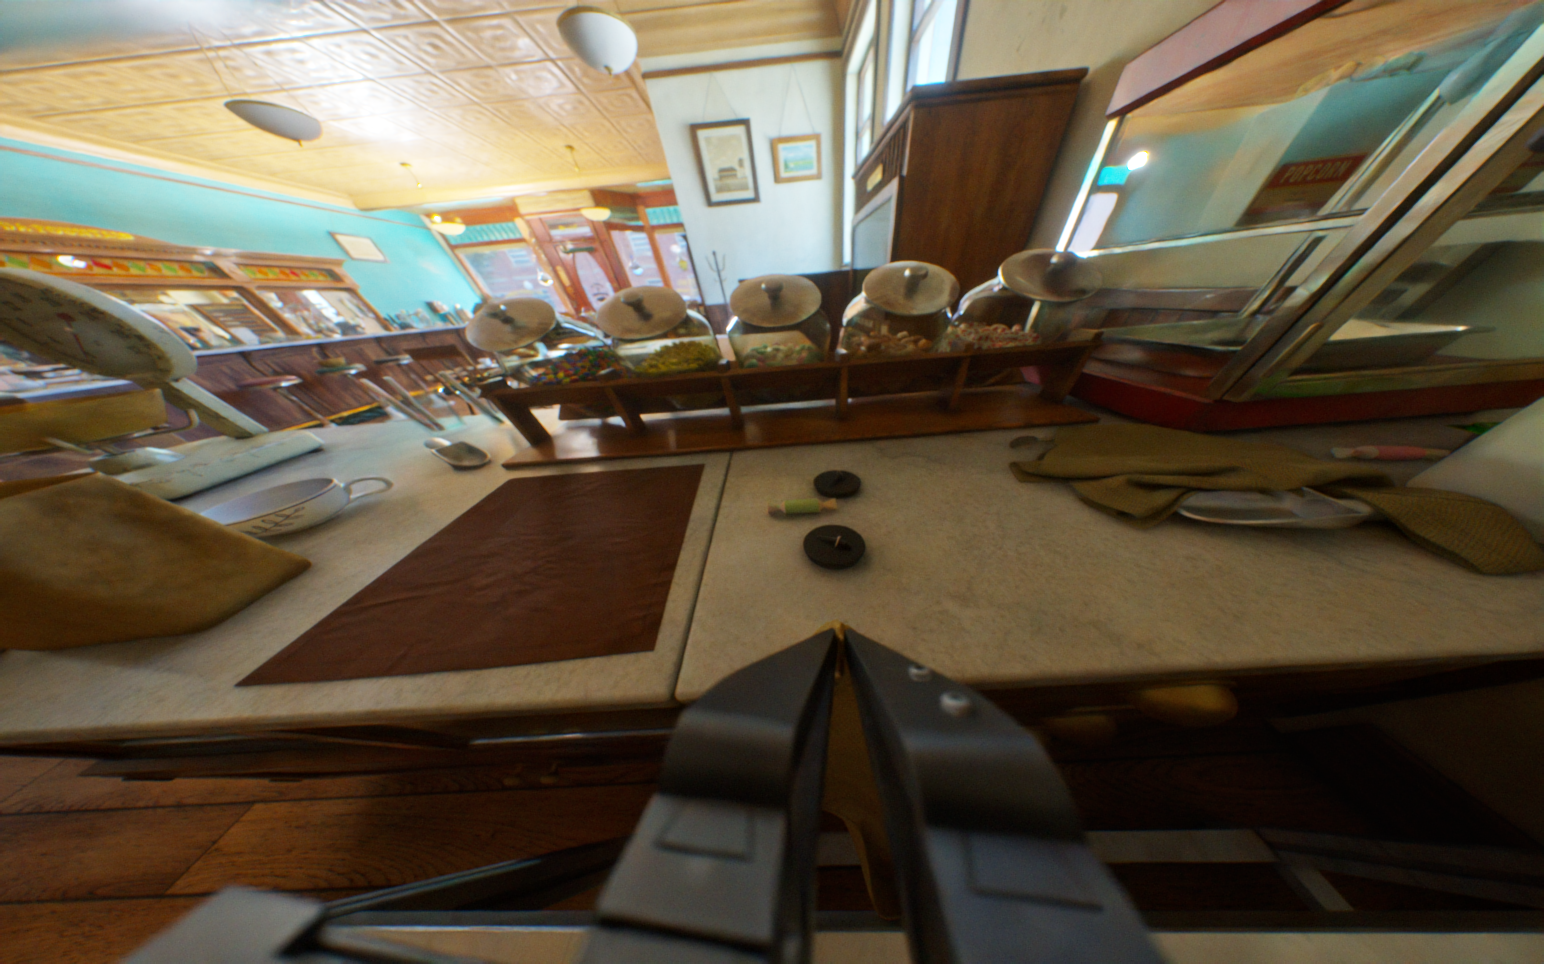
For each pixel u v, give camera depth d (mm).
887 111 2145
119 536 213
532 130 4181
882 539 268
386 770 635
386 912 210
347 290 5564
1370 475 251
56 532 195
